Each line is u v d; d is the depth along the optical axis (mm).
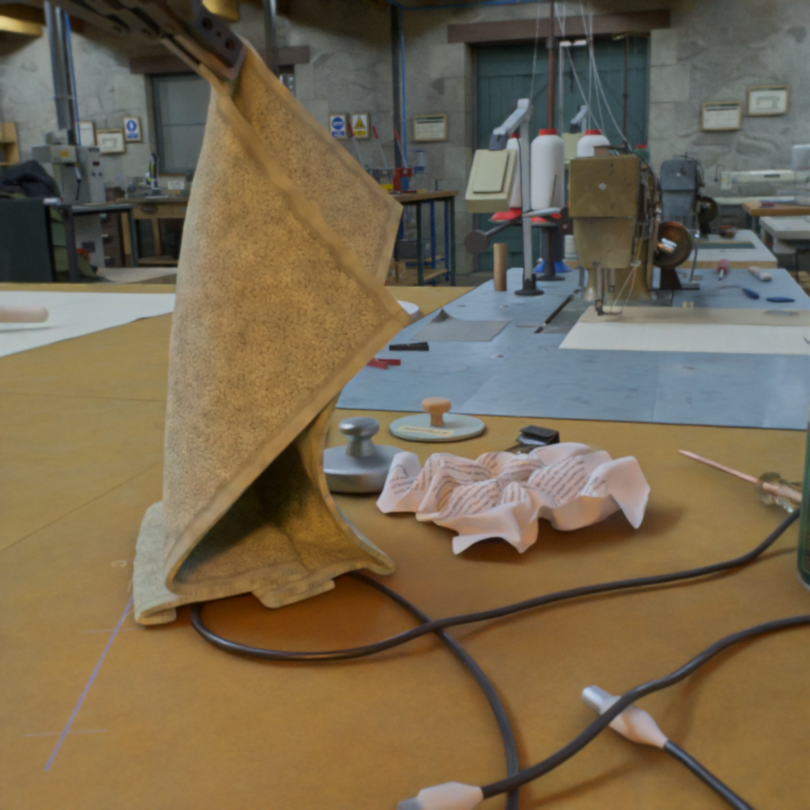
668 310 1597
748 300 1696
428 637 497
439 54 9470
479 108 9873
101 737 416
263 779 384
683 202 2897
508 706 431
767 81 8690
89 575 587
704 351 1237
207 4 9333
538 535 632
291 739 411
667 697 435
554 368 1161
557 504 656
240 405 486
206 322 490
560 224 1475
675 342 1306
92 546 634
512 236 10094
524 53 9620
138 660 482
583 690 443
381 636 500
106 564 604
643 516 661
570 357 1226
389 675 461
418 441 861
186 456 500
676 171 2863
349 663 473
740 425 885
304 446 509
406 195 6992
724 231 3242
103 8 457
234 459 486
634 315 1553
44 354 1351
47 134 7760
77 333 1524
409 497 672
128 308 1807
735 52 8710
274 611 532
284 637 502
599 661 468
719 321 1463
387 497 685
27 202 2937
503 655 477
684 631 496
